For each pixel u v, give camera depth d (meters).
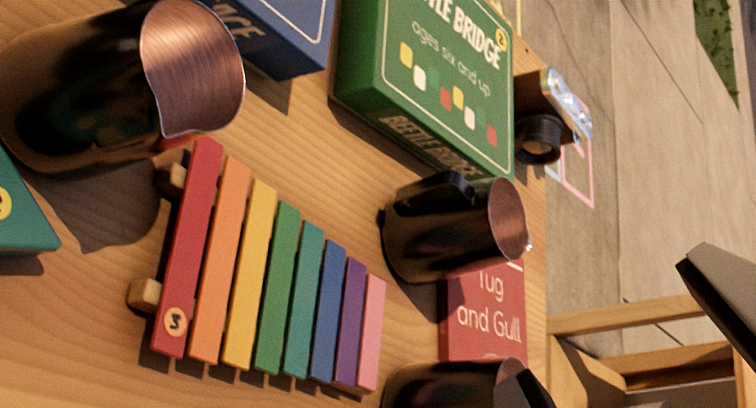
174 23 0.534
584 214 3.408
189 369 0.595
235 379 0.632
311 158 0.762
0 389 0.469
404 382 0.786
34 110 0.481
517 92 1.092
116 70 0.470
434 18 0.907
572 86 3.551
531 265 1.129
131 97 0.473
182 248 0.583
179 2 0.512
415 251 0.824
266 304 0.647
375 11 0.810
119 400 0.538
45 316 0.503
